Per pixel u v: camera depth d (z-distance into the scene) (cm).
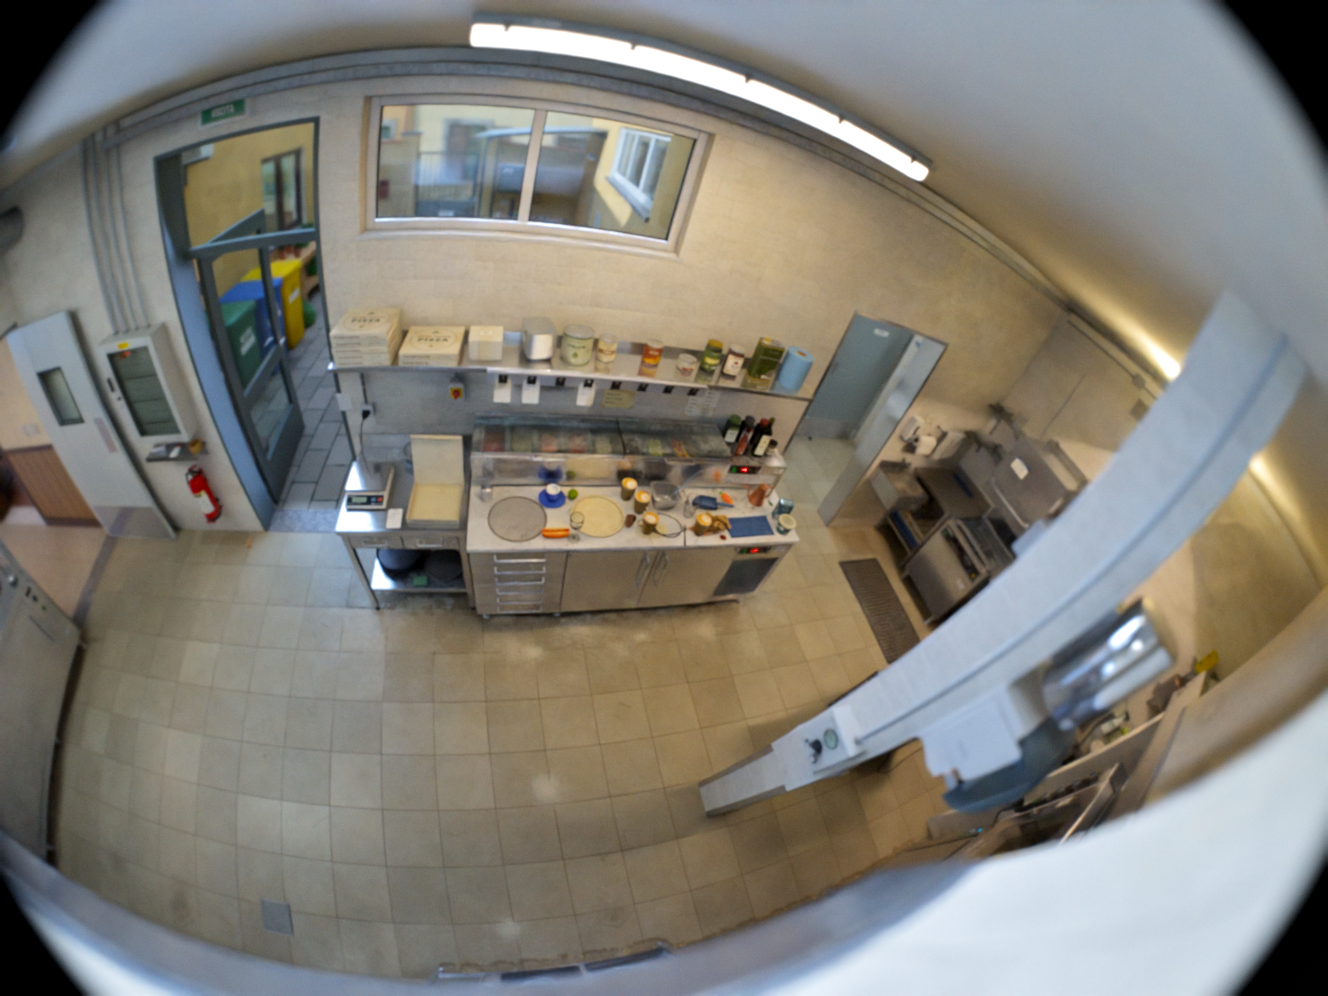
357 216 148.8
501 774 216.9
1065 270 150.2
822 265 225.3
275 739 179.7
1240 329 27.2
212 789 139.8
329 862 147.4
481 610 263.7
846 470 404.8
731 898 193.0
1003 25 19.0
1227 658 132.2
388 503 219.4
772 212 197.2
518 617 289.5
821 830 230.7
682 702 277.3
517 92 130.6
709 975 34.5
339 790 177.6
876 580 399.9
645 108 148.0
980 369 313.3
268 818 147.4
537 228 188.2
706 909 186.4
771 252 214.9
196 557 227.0
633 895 185.9
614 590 276.0
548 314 216.8
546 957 150.1
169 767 131.2
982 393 336.9
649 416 284.1
